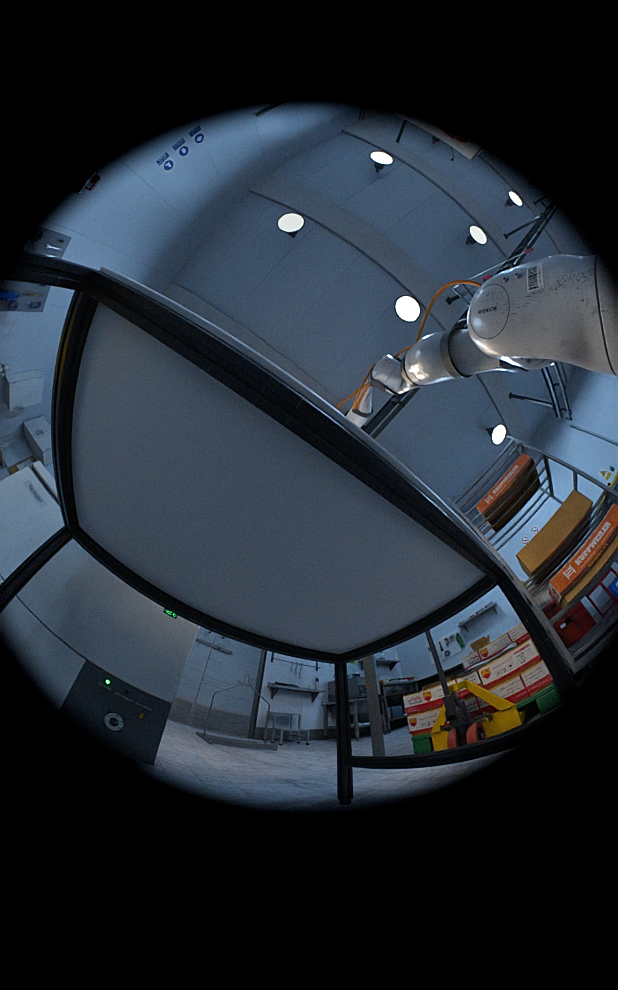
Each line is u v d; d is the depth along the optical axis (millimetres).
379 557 400
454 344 240
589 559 357
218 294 2743
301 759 509
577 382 2442
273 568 421
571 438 2409
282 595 469
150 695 318
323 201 1906
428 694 700
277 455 312
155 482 342
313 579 434
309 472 322
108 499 372
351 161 1386
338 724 397
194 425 295
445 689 515
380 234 2161
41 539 391
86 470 342
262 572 430
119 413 286
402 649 3277
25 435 1317
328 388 3408
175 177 790
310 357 3207
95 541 459
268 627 570
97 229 698
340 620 529
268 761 429
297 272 2610
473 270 2255
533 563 662
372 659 1071
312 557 401
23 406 1077
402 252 2277
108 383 263
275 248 2411
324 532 372
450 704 424
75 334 192
